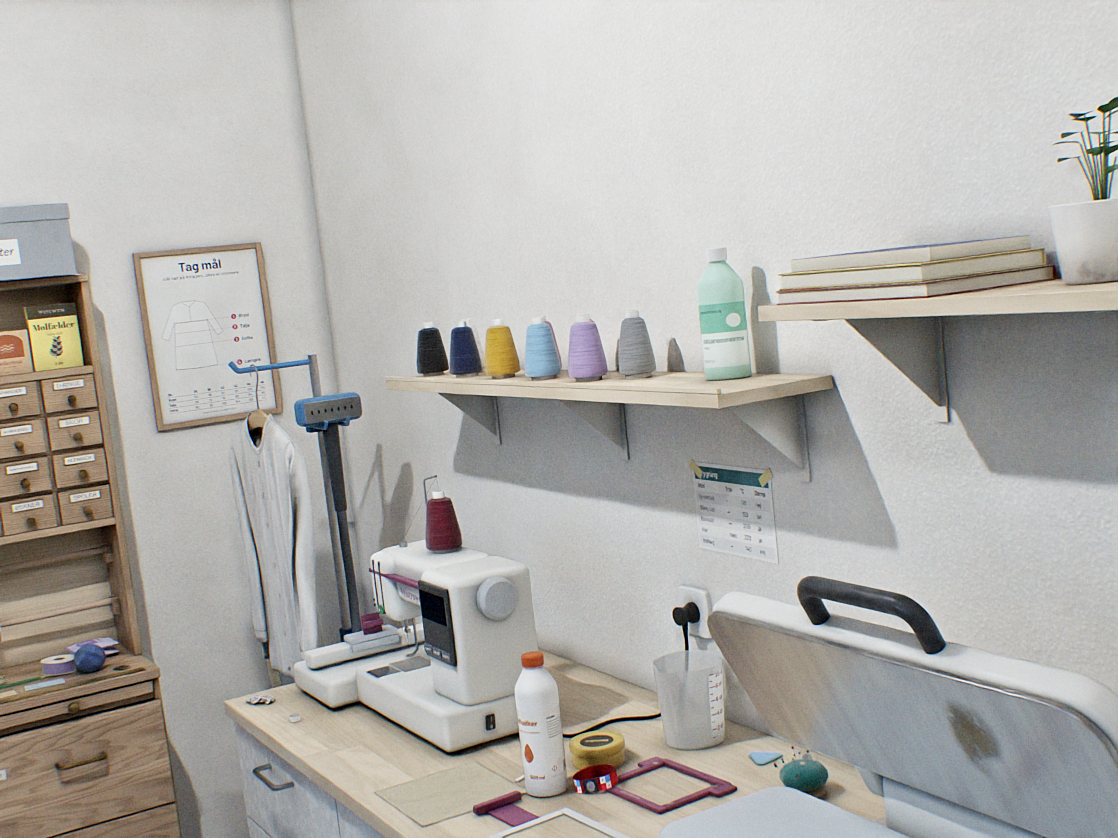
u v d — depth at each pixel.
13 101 3.297
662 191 2.300
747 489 2.218
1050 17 1.589
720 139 2.146
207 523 3.576
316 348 3.704
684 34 2.185
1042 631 1.735
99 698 3.110
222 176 3.557
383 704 2.533
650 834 1.924
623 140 2.377
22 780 3.033
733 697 2.341
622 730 2.362
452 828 2.020
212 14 3.527
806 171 1.986
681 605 2.419
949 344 1.798
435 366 2.858
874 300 1.589
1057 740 1.319
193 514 3.557
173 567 3.537
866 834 1.675
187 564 3.554
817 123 1.951
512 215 2.755
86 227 3.394
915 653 1.457
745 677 1.796
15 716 3.021
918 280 1.529
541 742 2.086
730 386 1.990
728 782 2.063
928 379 1.808
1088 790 1.334
